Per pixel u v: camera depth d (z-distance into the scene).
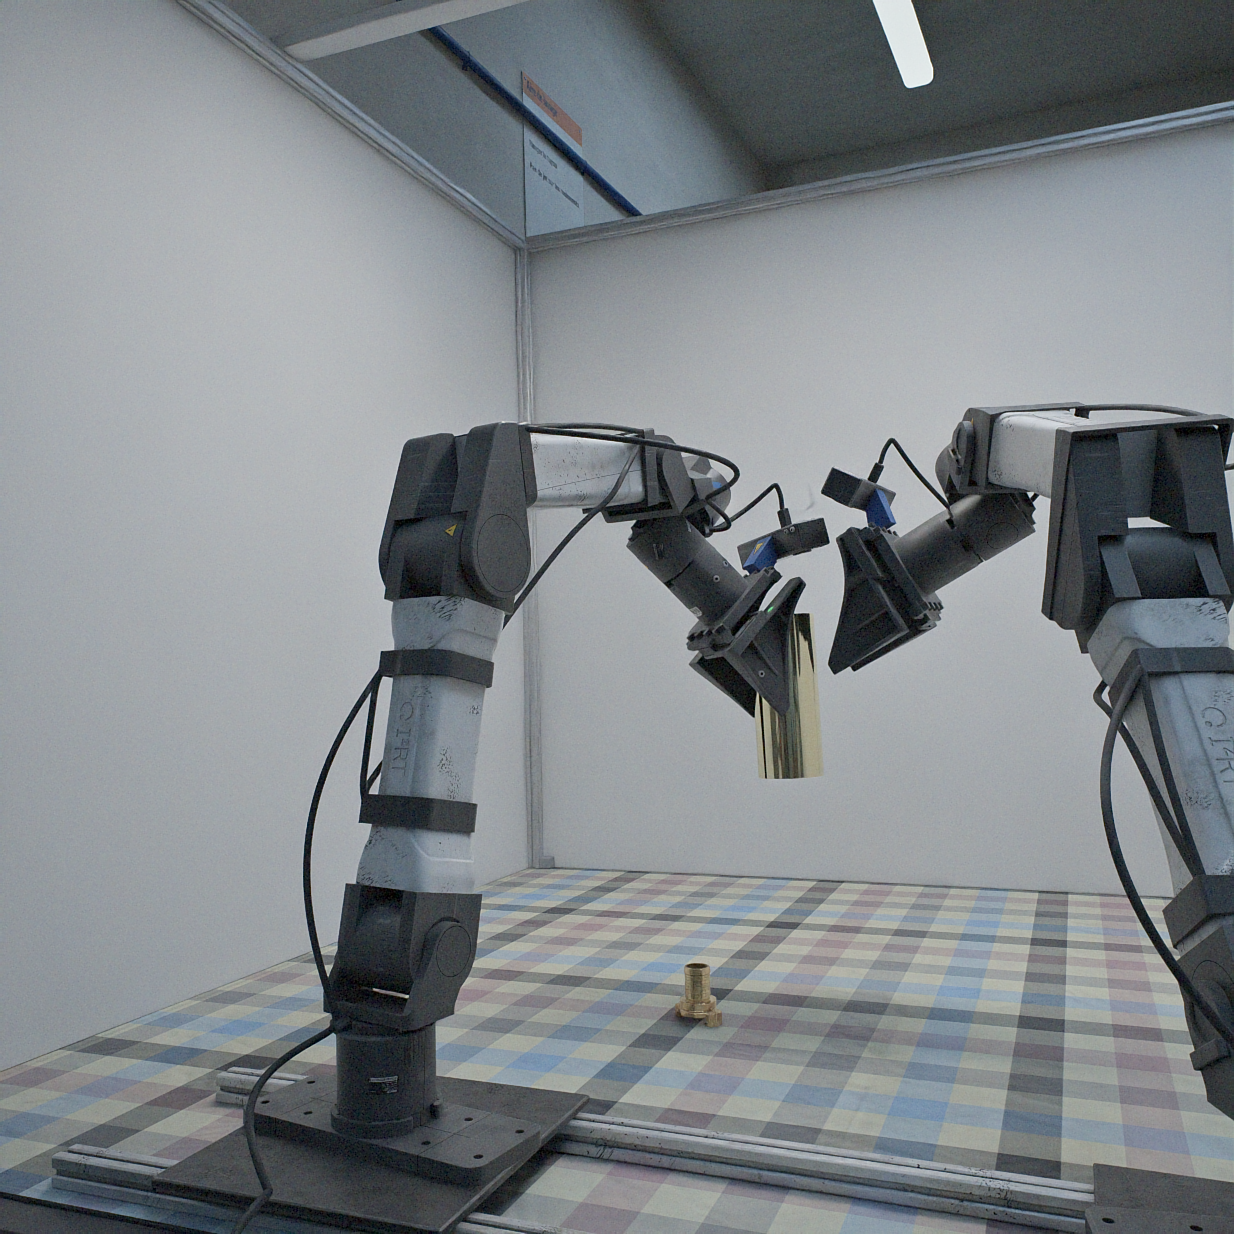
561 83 2.683
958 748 1.598
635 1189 0.691
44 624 0.989
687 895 1.574
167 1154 0.762
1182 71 3.637
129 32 1.111
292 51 1.302
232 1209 0.664
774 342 1.718
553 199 2.611
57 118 1.027
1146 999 1.051
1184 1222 0.565
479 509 0.754
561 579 1.841
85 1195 0.706
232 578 1.211
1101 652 0.678
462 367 1.692
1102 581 0.672
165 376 1.133
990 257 1.604
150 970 1.085
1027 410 0.863
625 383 1.809
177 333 1.151
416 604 0.768
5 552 0.957
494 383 1.785
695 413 1.763
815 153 4.126
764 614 0.996
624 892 1.606
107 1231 0.665
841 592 1.667
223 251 1.220
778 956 1.232
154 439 1.116
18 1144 0.787
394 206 1.537
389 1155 0.674
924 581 0.973
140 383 1.103
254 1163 0.628
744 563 1.113
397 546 0.788
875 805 1.639
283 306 1.309
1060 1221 0.629
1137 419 1.525
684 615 1.759
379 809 0.742
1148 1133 0.757
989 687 1.585
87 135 1.057
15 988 0.950
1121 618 0.654
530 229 2.500
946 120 3.907
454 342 1.673
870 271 1.667
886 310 1.656
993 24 3.334
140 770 1.083
